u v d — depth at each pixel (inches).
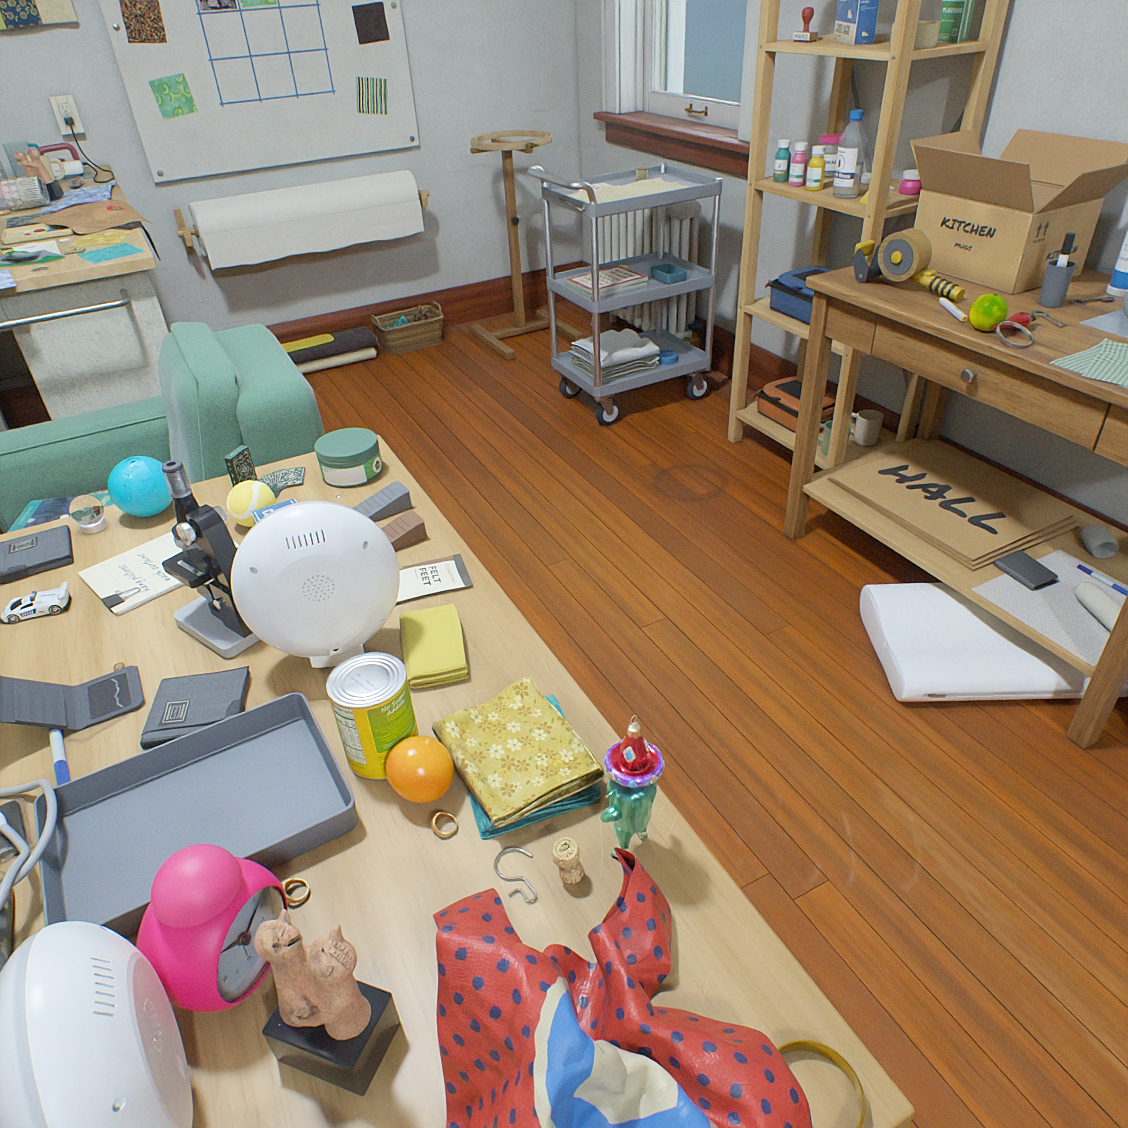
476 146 129.13
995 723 71.94
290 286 141.13
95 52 114.22
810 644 81.17
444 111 138.58
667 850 29.73
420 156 140.36
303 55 124.45
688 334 132.83
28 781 33.77
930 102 87.77
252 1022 25.57
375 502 48.49
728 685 77.22
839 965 55.66
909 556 80.55
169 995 24.09
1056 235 71.79
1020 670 72.37
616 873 29.09
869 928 57.64
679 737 72.42
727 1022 24.88
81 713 36.64
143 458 48.61
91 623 41.91
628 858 27.70
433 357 144.97
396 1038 24.98
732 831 64.48
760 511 100.60
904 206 83.47
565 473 110.28
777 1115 20.82
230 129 124.86
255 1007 25.94
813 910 58.91
